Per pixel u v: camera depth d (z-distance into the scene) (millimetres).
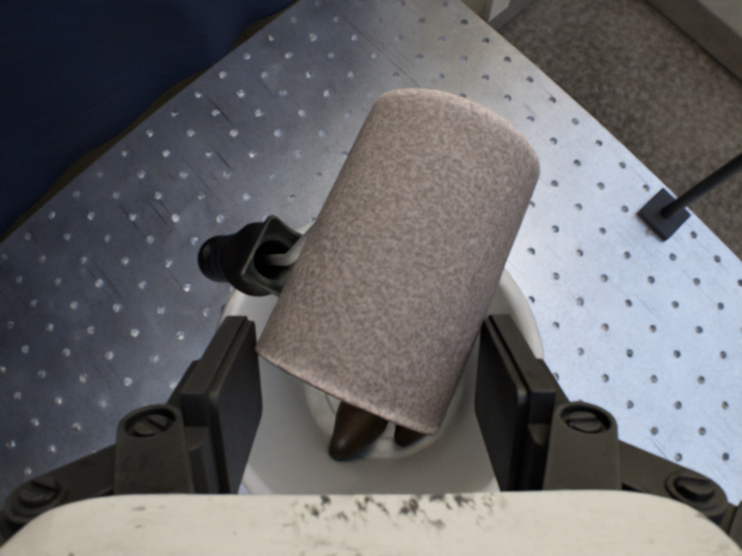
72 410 719
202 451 96
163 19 701
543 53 1810
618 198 758
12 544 57
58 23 595
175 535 59
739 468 665
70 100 695
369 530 61
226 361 113
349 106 807
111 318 747
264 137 801
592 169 769
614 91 1767
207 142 803
